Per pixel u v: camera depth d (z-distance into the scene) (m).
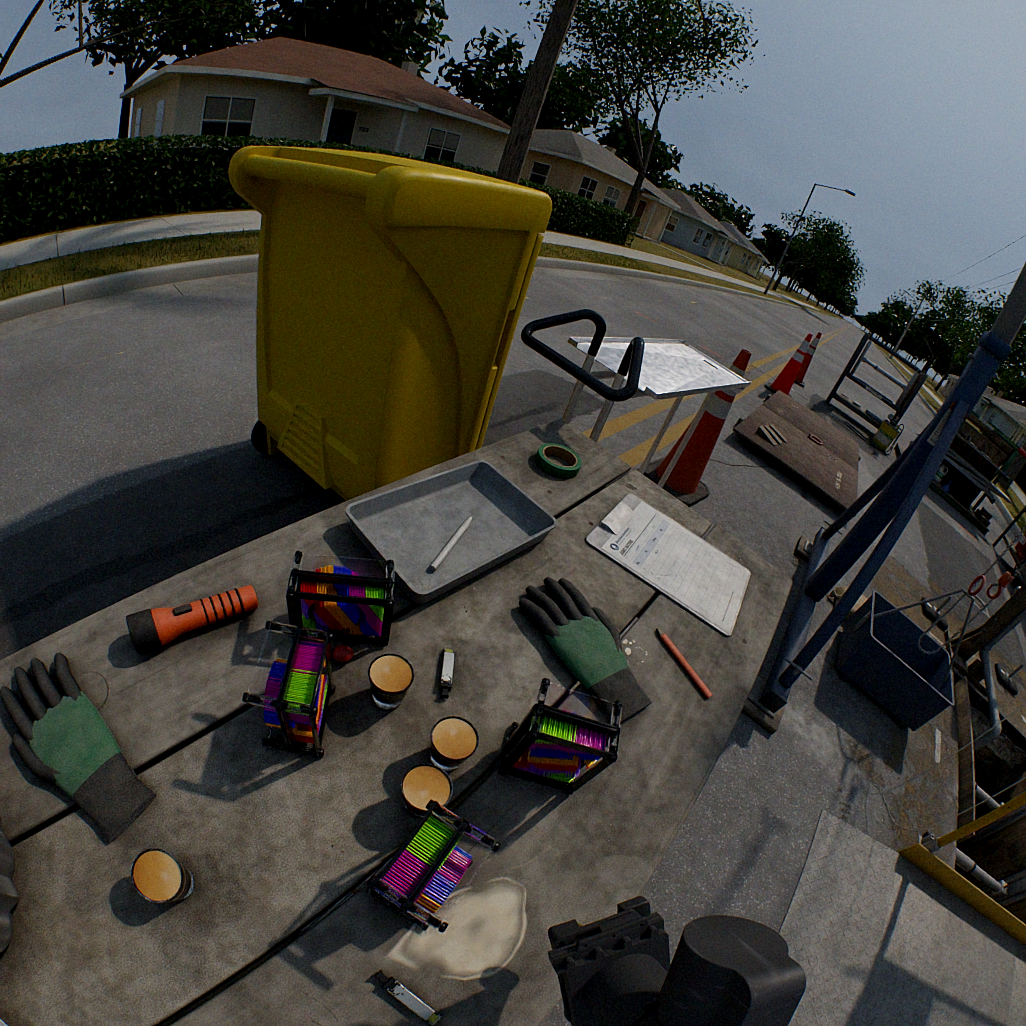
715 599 0.824
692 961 0.150
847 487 3.508
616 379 1.232
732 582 0.877
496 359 1.650
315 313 1.342
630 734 0.576
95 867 0.260
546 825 0.457
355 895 0.348
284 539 0.657
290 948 0.286
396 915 0.343
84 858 0.260
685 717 0.616
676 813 0.498
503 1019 0.281
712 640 0.748
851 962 0.823
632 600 0.771
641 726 0.589
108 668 0.417
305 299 1.342
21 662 0.363
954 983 0.676
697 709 0.632
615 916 0.241
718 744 0.592
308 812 0.397
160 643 0.448
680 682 0.663
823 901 1.022
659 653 0.697
